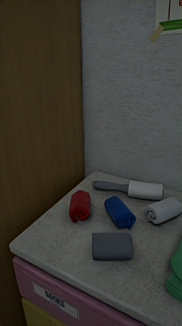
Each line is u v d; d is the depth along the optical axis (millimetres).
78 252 535
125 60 708
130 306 419
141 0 626
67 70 714
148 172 809
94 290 453
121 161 849
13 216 631
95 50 744
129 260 511
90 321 483
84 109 847
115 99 772
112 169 882
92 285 458
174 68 647
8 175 587
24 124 601
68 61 709
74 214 611
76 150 854
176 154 735
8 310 688
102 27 706
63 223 628
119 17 670
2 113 533
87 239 572
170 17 605
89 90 808
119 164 858
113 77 747
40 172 697
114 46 709
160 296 433
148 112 731
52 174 752
